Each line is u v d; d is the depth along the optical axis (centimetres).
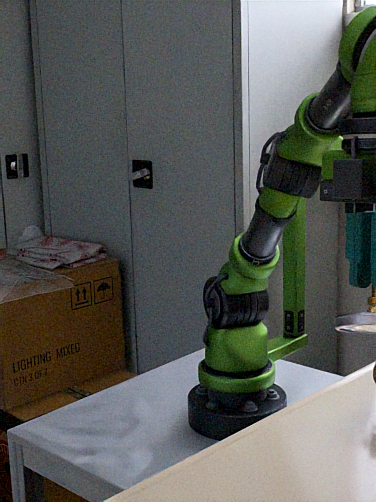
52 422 126.3
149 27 200.8
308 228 208.4
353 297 222.3
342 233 221.3
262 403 120.8
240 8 177.0
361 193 65.4
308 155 90.4
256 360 118.9
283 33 189.3
